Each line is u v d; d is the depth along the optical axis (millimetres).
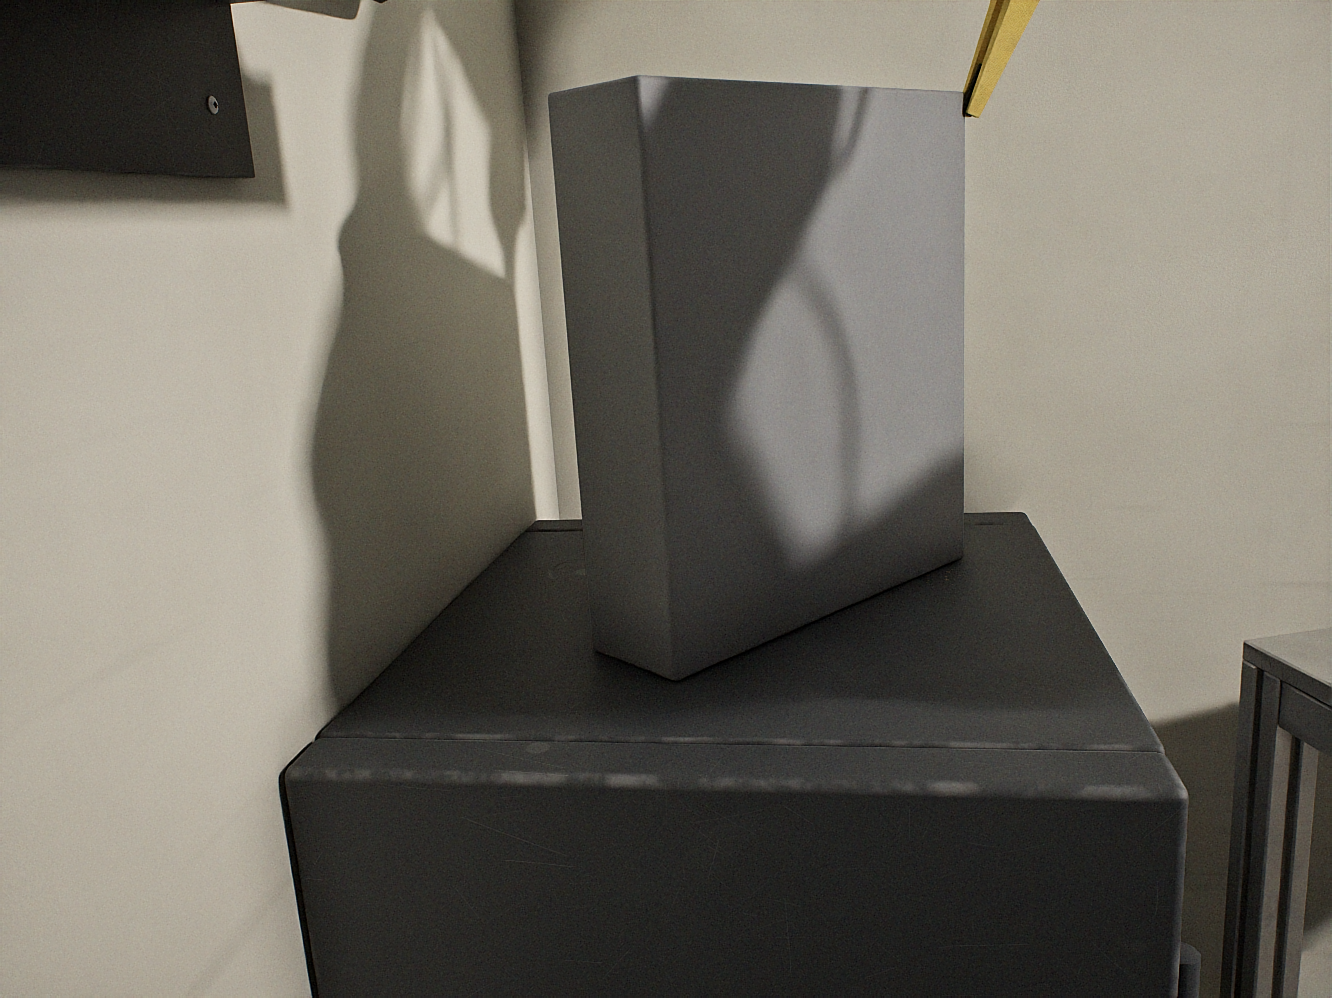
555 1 957
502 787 524
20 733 378
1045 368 969
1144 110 907
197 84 475
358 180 648
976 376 980
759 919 520
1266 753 824
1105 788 480
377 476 666
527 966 546
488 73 889
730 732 552
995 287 959
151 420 452
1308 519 966
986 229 948
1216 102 897
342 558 618
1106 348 957
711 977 532
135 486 441
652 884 524
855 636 665
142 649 443
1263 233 915
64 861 398
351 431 632
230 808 503
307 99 589
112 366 429
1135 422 968
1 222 374
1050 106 917
